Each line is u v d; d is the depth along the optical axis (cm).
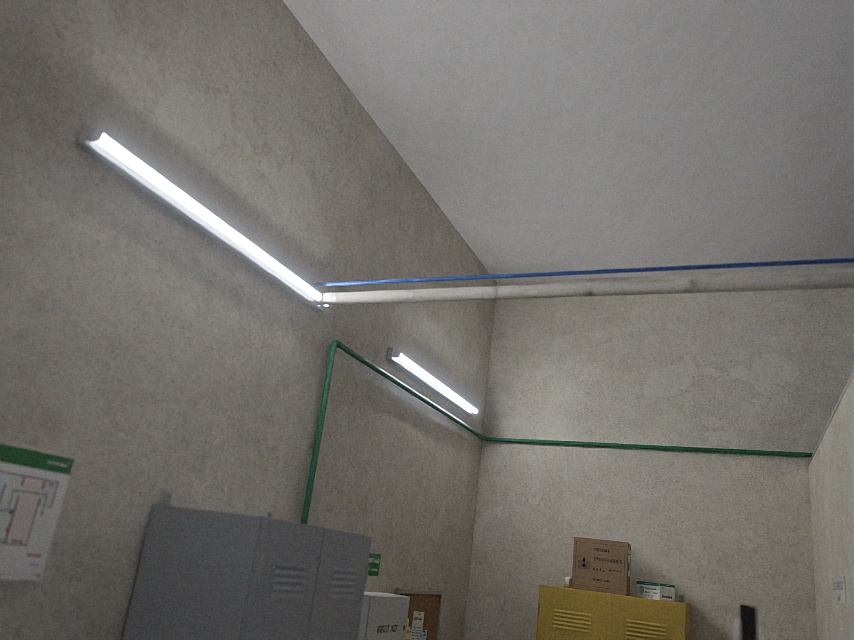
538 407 471.6
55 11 181.5
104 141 187.3
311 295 279.6
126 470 199.8
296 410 277.6
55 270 180.1
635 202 385.6
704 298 454.2
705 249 427.6
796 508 395.3
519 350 490.5
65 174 183.3
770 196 363.9
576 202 393.1
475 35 279.7
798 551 388.0
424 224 396.4
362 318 328.3
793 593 382.3
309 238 288.5
